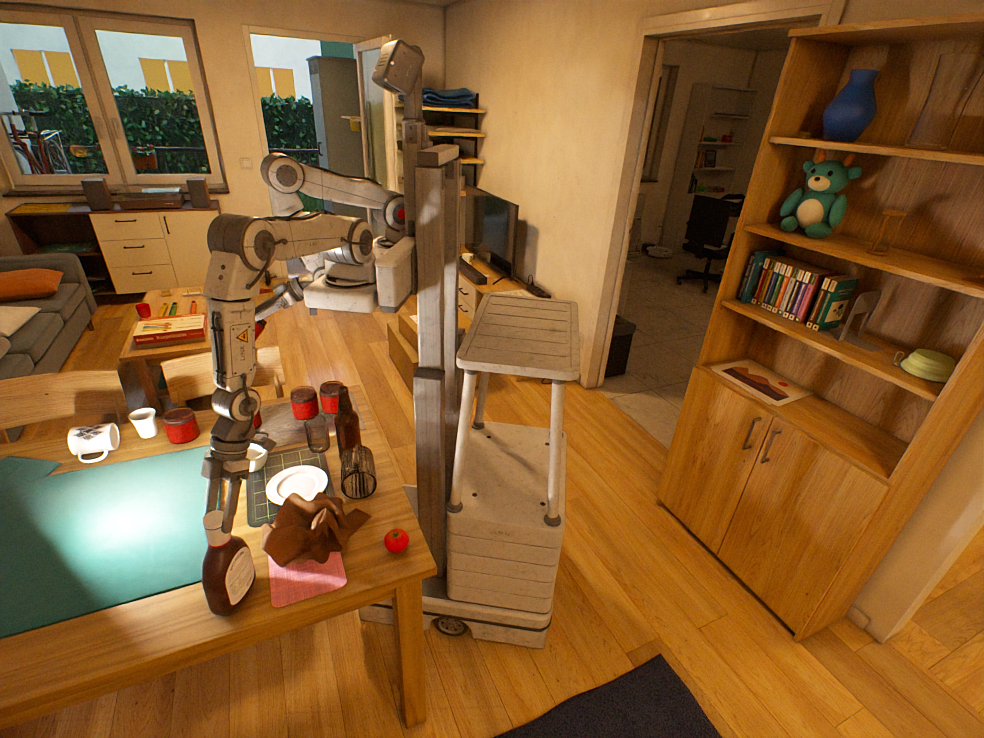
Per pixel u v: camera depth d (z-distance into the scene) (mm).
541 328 1406
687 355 3949
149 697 1549
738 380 1931
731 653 1780
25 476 1323
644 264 6189
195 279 4301
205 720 1501
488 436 1822
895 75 1481
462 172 4742
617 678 1671
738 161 6399
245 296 842
